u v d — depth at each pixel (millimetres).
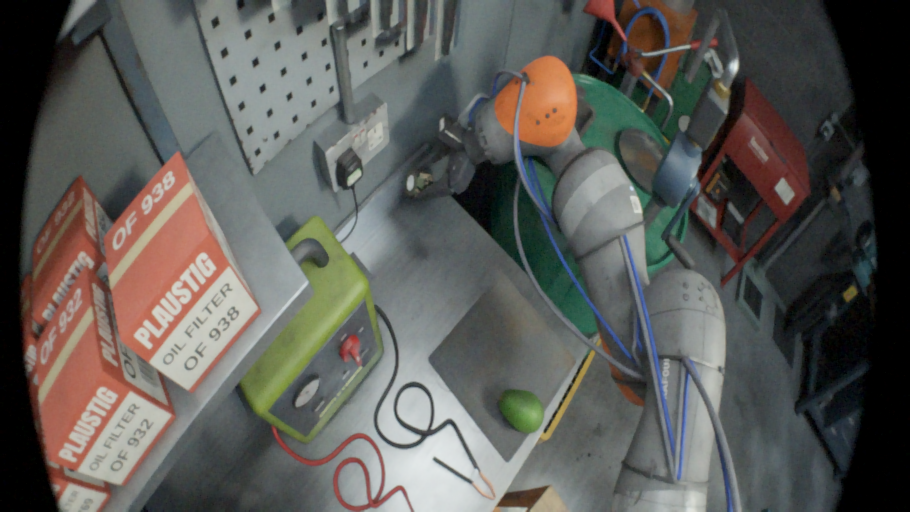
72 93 192
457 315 813
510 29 918
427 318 805
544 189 832
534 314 824
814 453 1483
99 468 172
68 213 200
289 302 304
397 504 642
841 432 1248
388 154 798
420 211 918
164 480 578
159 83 295
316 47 466
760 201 1806
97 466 169
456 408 730
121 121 269
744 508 1390
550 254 852
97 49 200
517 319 816
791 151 1293
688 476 308
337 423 695
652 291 424
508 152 642
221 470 618
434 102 832
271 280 310
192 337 231
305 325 493
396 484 658
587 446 1565
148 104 281
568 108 555
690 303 357
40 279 169
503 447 700
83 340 159
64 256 182
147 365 235
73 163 225
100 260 219
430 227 901
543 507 670
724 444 219
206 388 262
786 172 1277
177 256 195
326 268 532
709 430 320
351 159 598
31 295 175
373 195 816
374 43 557
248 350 282
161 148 324
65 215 199
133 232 199
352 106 576
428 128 875
